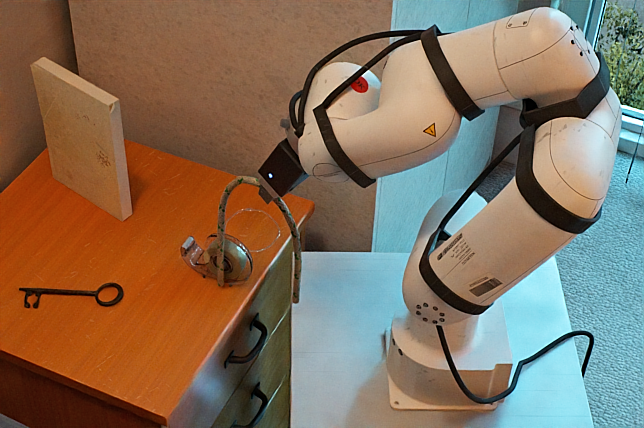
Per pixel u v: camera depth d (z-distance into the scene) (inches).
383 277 58.84
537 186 38.57
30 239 61.29
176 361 55.37
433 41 41.88
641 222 95.22
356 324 56.39
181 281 59.34
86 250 60.81
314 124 43.57
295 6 57.93
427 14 62.13
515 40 39.77
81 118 59.25
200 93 64.91
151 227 62.27
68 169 63.26
